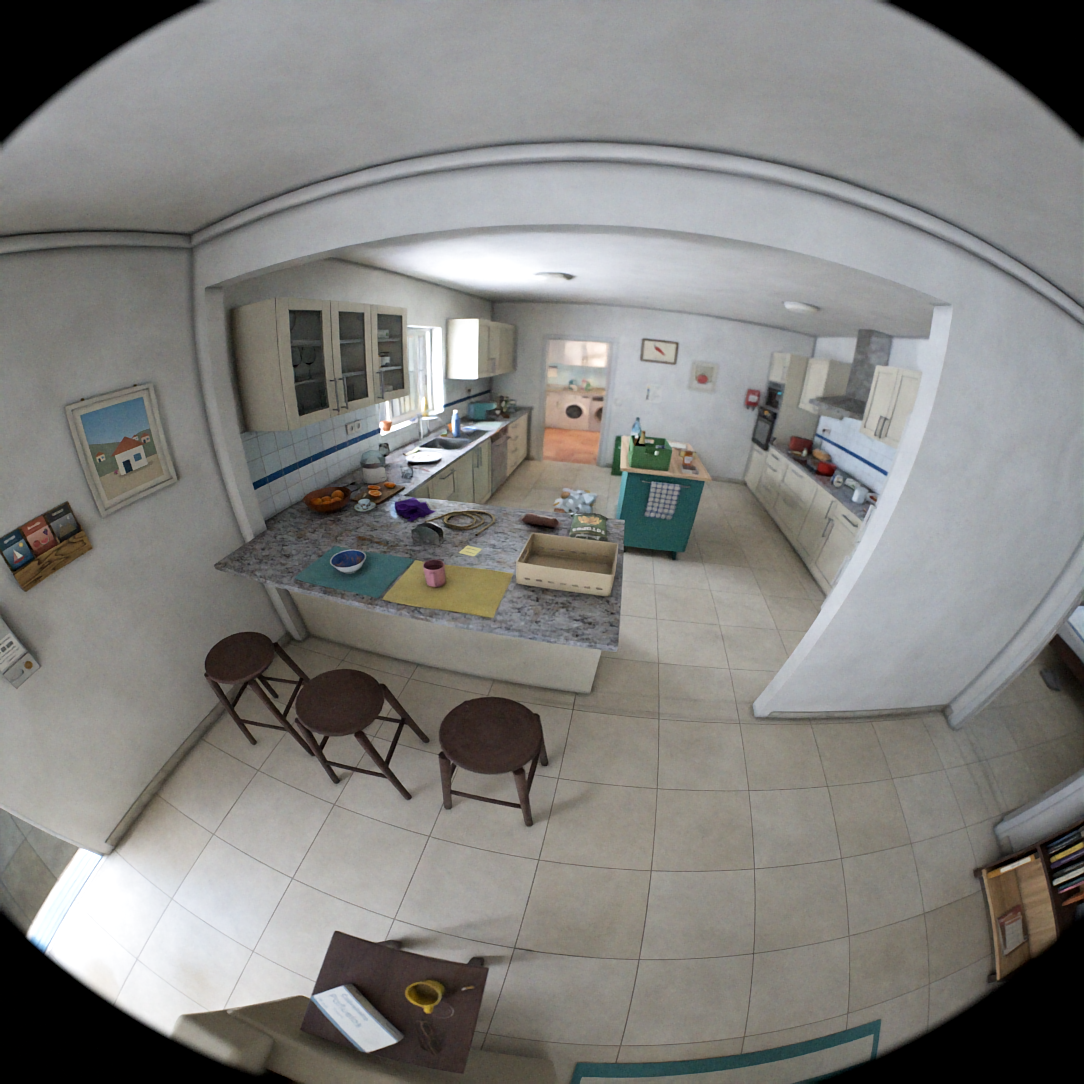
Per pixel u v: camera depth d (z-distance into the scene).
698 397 4.828
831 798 1.245
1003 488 0.892
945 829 0.852
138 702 1.050
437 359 3.652
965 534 1.031
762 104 0.327
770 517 4.299
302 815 1.149
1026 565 0.999
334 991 0.283
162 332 0.994
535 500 4.387
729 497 4.815
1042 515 0.872
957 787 1.049
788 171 0.565
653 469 2.937
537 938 0.774
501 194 0.790
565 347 7.468
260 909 0.666
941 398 0.829
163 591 1.258
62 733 0.631
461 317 3.834
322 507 1.910
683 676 2.106
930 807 1.009
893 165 0.363
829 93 0.216
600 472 5.404
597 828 1.258
